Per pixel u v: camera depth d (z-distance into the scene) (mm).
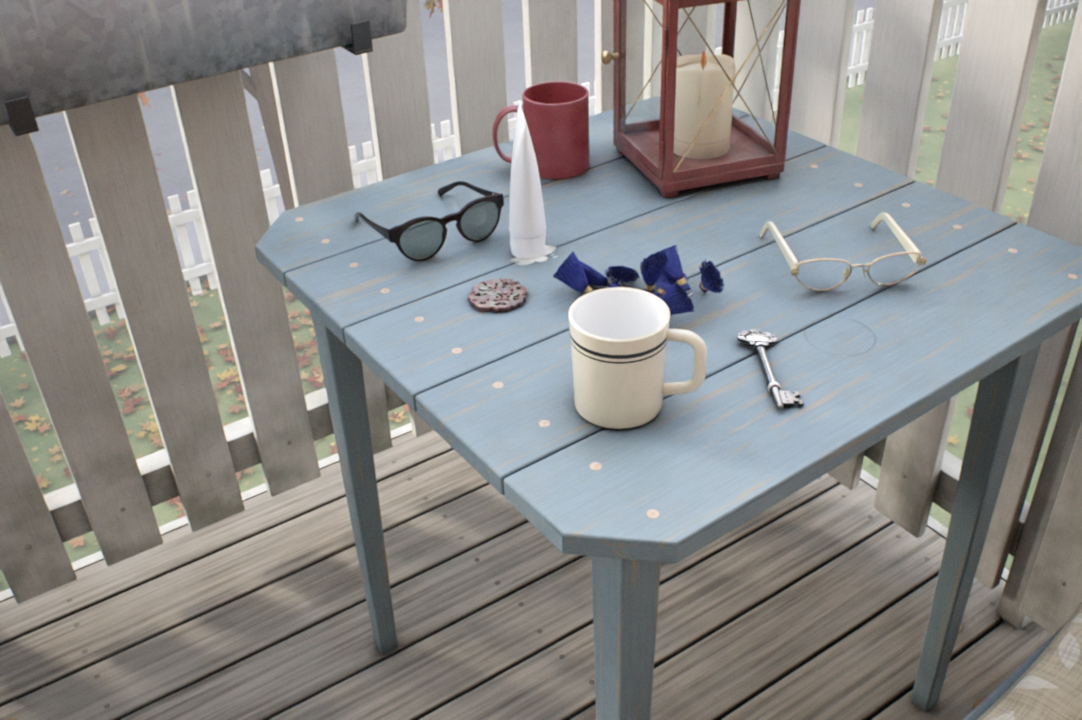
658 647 1572
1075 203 1235
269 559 1753
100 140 1360
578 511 784
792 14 1143
